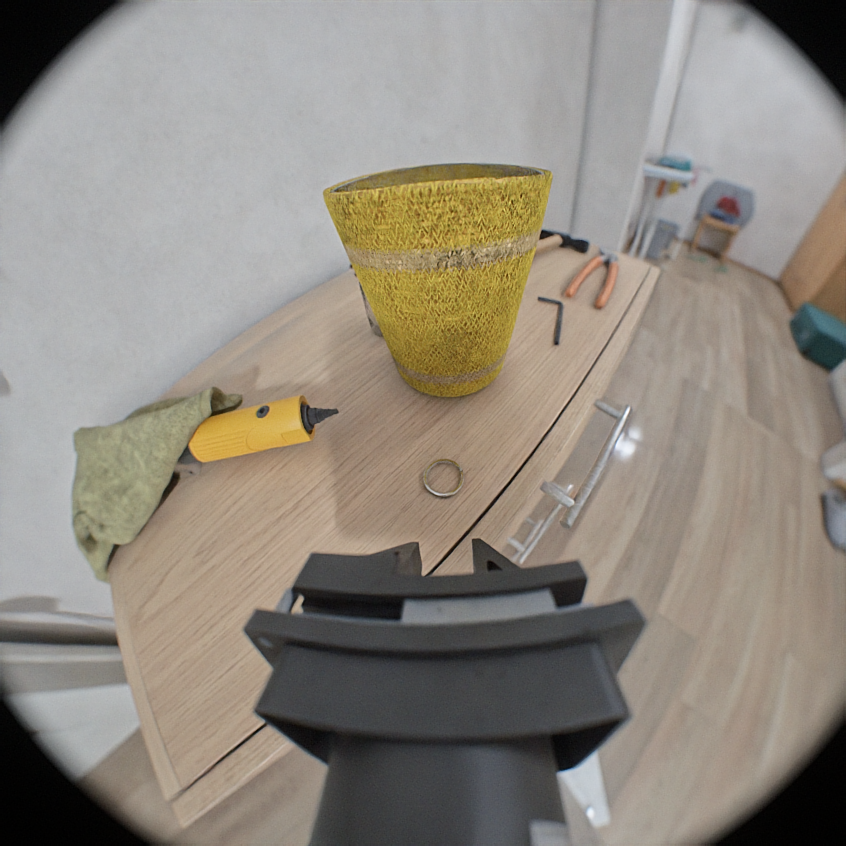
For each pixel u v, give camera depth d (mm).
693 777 293
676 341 1340
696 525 738
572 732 52
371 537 182
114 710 289
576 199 987
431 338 187
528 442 217
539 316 320
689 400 1073
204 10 114
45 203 121
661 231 1981
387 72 287
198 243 275
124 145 149
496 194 107
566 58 477
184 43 125
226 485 216
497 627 54
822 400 927
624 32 416
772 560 581
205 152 215
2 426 155
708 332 1380
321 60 224
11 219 104
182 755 82
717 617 539
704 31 955
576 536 808
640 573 692
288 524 191
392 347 226
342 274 457
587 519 836
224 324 364
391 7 214
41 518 215
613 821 279
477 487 199
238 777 80
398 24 238
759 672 398
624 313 328
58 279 163
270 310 413
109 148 140
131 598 147
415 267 139
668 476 873
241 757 88
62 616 258
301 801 364
